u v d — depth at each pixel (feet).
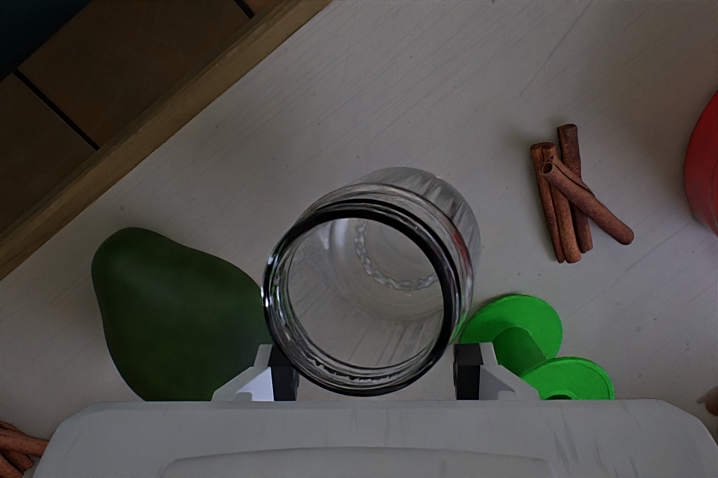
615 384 1.630
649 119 1.356
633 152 1.380
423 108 1.262
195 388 1.153
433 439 0.708
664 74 1.322
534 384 1.285
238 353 1.159
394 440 0.709
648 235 1.470
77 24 3.383
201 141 1.213
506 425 0.723
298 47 1.177
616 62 1.294
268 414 0.750
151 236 1.214
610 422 0.722
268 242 1.316
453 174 1.328
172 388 1.153
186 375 1.145
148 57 3.506
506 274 1.446
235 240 1.302
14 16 1.944
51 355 1.331
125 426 0.740
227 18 3.499
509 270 1.443
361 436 0.715
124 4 3.385
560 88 1.295
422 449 0.372
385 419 0.737
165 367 1.141
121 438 0.724
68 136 3.596
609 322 1.549
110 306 1.165
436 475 0.350
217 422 0.741
